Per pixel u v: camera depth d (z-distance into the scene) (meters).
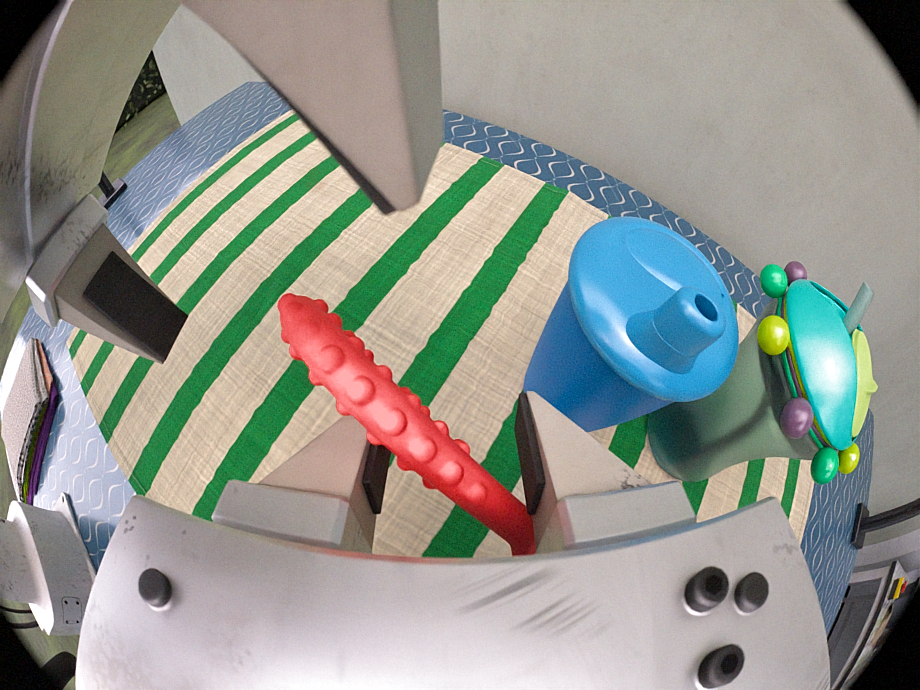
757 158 0.239
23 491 0.110
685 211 0.370
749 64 0.156
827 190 0.183
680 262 0.108
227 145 0.338
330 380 0.065
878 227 0.133
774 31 0.094
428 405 0.209
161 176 0.319
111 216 0.290
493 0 0.260
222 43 0.456
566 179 0.316
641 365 0.095
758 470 0.196
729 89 0.200
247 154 0.322
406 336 0.231
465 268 0.257
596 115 0.340
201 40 0.452
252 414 0.202
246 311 0.233
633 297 0.101
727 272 0.284
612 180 0.324
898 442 0.195
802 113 0.147
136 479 0.169
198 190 0.296
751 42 0.131
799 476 0.190
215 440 0.191
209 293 0.238
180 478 0.177
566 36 0.266
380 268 0.253
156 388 0.201
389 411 0.065
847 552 0.135
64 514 0.129
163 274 0.246
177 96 0.728
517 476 0.196
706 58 0.189
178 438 0.188
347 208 0.280
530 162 0.323
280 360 0.219
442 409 0.209
